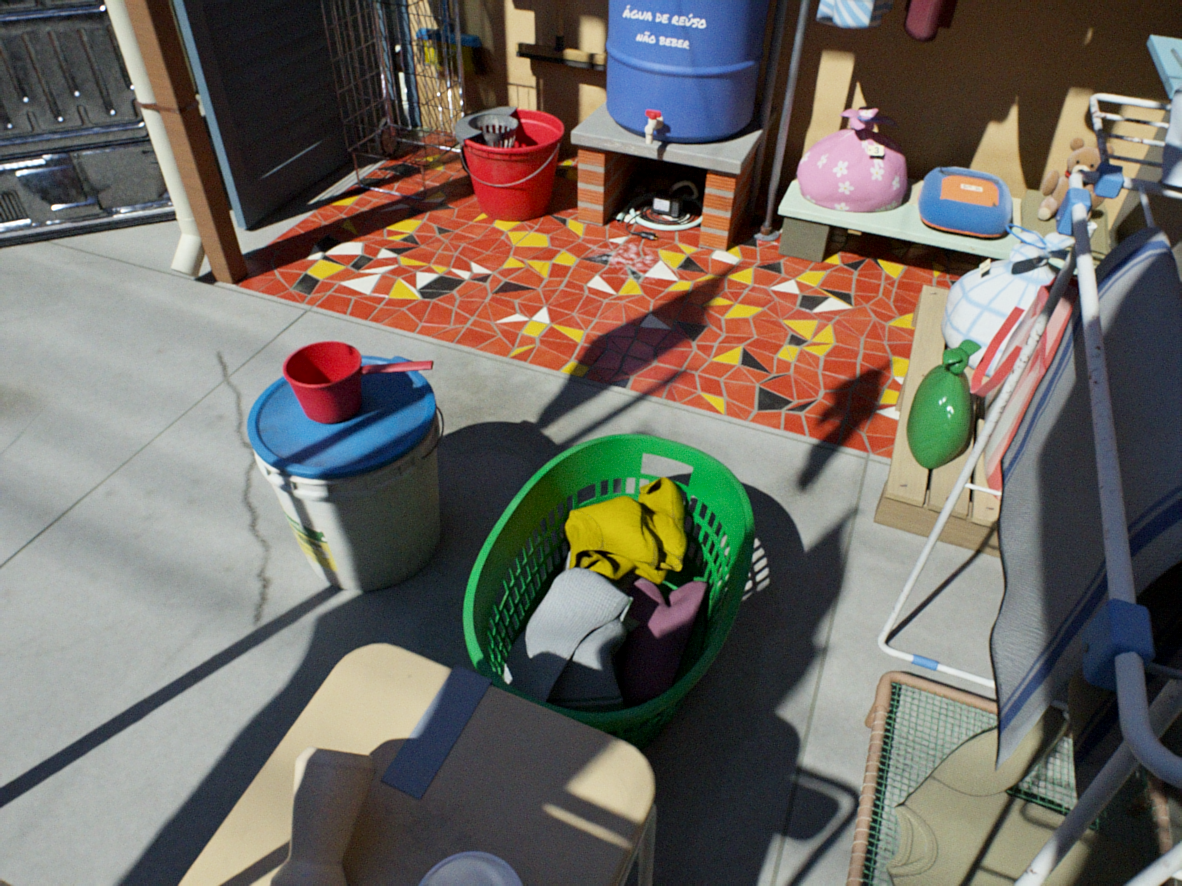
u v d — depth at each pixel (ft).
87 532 5.433
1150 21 7.247
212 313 7.396
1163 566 1.611
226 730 4.427
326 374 4.750
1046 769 4.386
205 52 7.378
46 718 4.437
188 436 6.167
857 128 7.690
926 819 3.873
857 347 7.280
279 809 2.626
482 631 4.152
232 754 4.326
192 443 6.111
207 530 5.478
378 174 9.644
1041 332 2.988
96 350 6.936
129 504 5.632
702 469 4.937
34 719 4.430
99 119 7.783
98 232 8.458
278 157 8.718
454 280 7.924
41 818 4.036
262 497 5.719
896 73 8.297
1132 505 1.812
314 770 2.374
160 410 6.384
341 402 4.500
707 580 5.294
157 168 8.343
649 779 2.742
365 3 9.375
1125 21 7.317
